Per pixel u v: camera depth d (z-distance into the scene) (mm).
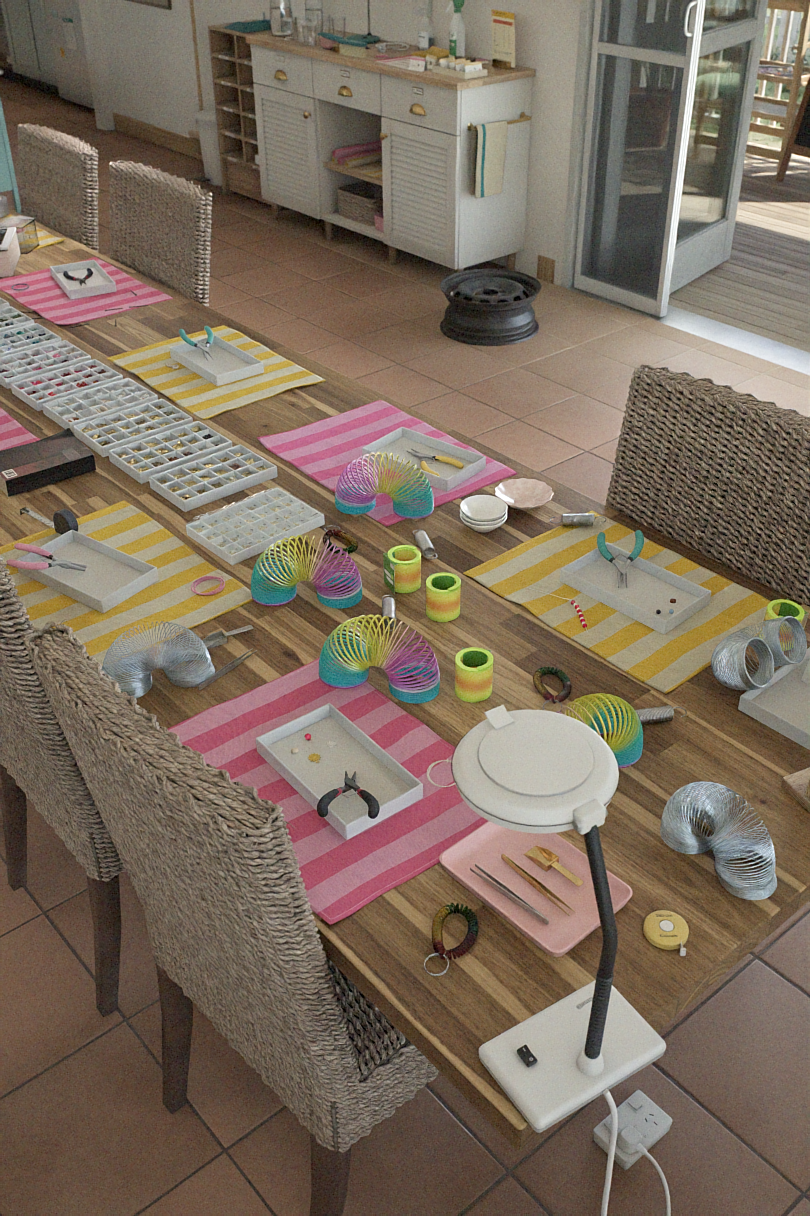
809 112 6530
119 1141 1956
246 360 2737
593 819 1041
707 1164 1917
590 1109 1998
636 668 1774
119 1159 1930
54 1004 2179
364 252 5756
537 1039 1221
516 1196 1875
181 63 7038
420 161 5122
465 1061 1228
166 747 1265
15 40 8874
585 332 4882
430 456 2319
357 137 5756
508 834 1490
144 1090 2033
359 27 5731
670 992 1297
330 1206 1660
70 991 2202
